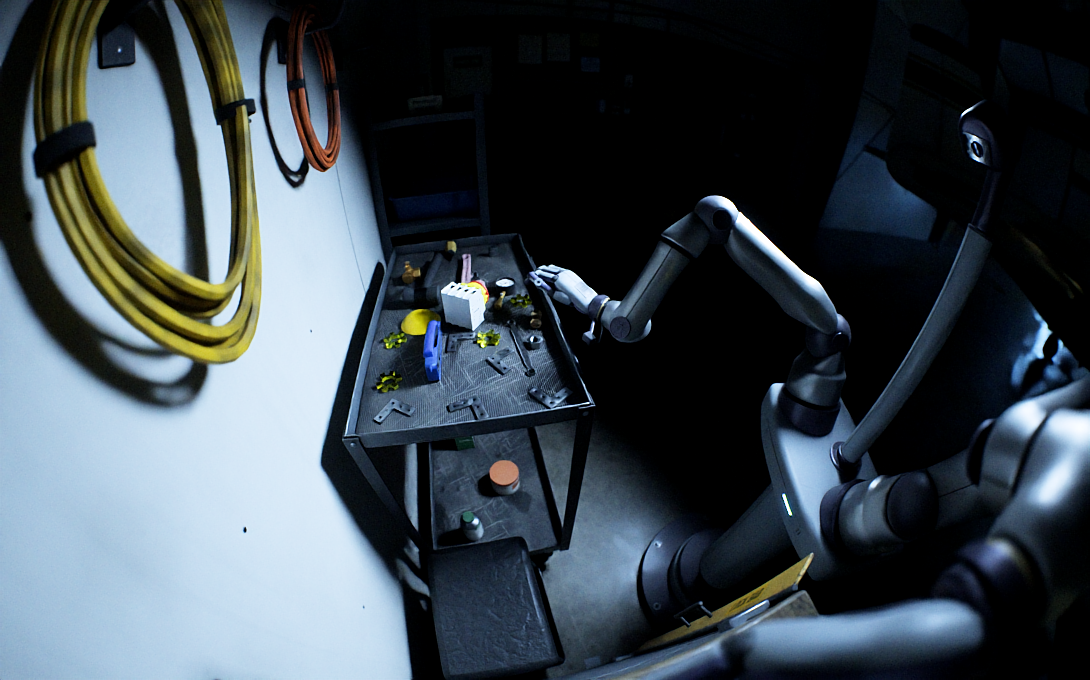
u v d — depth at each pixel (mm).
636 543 1219
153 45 133
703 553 1041
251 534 307
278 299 492
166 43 151
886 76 3052
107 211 105
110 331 155
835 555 421
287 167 513
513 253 1183
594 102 3012
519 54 2598
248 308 294
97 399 132
